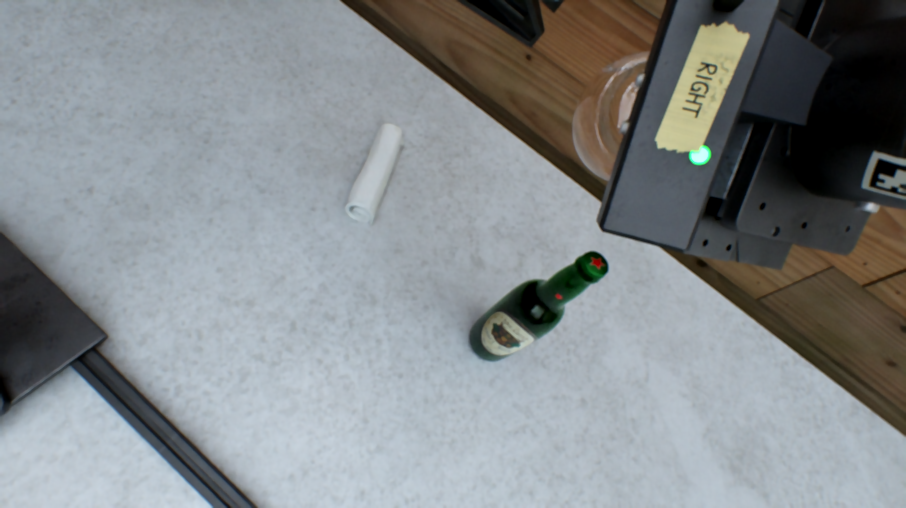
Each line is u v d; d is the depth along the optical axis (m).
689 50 0.131
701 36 0.129
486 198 0.632
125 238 0.460
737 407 0.576
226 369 0.426
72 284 0.424
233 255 0.484
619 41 0.580
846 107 0.131
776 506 0.521
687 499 0.494
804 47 0.133
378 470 0.420
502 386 0.498
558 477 0.465
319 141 0.596
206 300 0.452
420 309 0.516
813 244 0.169
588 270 0.330
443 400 0.471
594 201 0.694
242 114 0.582
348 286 0.504
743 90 0.129
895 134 0.121
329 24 0.723
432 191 0.610
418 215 0.582
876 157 0.127
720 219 0.171
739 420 0.567
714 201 0.168
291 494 0.391
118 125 0.522
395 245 0.549
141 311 0.430
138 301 0.433
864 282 0.587
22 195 0.451
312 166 0.573
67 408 0.376
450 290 0.540
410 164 0.623
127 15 0.610
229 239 0.491
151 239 0.467
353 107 0.646
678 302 0.638
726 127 0.131
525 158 0.698
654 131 0.137
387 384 0.462
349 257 0.523
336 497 0.399
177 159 0.522
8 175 0.457
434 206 0.598
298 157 0.574
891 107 0.121
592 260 0.335
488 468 0.449
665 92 0.135
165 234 0.474
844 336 0.654
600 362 0.550
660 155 0.138
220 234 0.491
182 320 0.436
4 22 0.548
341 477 0.408
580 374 0.534
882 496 0.572
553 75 0.667
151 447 0.379
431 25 0.740
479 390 0.487
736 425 0.562
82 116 0.515
